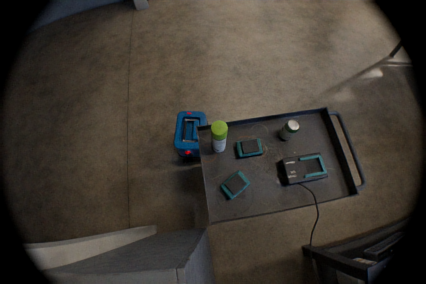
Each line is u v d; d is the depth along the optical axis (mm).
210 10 2521
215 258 1488
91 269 497
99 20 2574
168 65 2190
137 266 508
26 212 1640
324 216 1564
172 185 1707
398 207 1539
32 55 2429
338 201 1601
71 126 1959
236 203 833
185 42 2311
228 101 1992
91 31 2494
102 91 2101
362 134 1812
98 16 2613
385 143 1769
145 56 2256
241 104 1974
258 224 1569
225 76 2105
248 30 2353
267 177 867
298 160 827
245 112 1940
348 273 890
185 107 1984
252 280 1418
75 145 1878
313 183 849
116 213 1634
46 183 1744
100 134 1911
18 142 1921
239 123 952
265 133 943
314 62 2145
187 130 1449
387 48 2239
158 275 446
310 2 2564
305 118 964
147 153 1821
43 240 1547
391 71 2094
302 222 1558
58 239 1555
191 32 2372
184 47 2281
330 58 2165
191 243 807
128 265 528
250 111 1942
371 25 2404
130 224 1599
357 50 2212
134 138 1881
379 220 1517
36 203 1673
